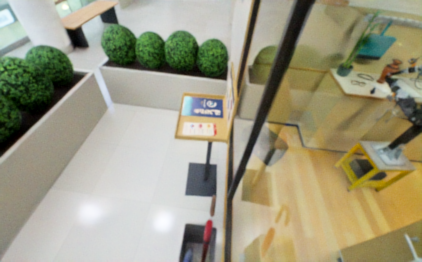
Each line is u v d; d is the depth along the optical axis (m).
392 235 1.097
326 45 1.804
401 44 1.720
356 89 1.703
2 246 1.414
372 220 1.779
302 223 1.721
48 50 1.821
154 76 2.314
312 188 1.972
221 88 2.331
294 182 2.008
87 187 1.823
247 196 1.869
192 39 2.175
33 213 1.630
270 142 2.112
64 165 1.957
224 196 1.855
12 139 1.556
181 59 2.190
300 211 1.797
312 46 1.826
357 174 1.923
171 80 2.329
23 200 1.554
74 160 2.017
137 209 1.714
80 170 1.941
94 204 1.718
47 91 1.715
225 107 1.349
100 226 1.597
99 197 1.765
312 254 1.554
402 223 1.775
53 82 1.935
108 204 1.727
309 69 1.972
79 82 2.077
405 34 1.658
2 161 1.358
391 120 1.823
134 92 2.532
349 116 1.847
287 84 2.137
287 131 2.531
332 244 1.615
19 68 1.521
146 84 2.415
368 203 1.895
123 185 1.863
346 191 1.972
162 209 1.730
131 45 2.242
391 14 1.566
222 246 1.555
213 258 1.184
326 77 1.973
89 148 2.136
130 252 1.484
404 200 1.941
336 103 1.760
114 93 2.584
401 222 1.781
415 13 1.535
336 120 1.902
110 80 2.432
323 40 1.775
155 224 1.638
